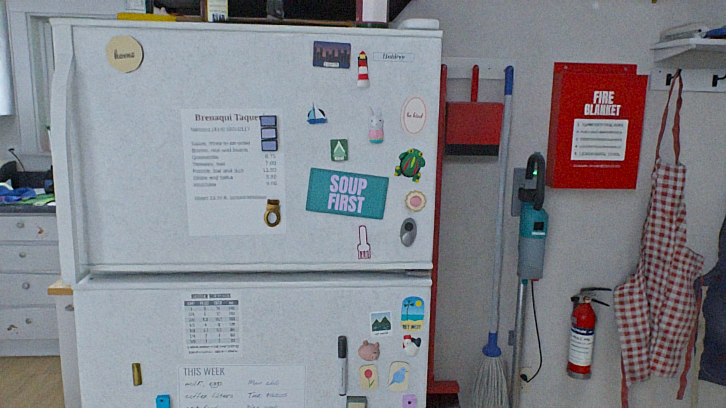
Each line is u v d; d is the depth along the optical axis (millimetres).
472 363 2159
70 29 1059
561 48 1962
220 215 1155
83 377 1192
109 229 1140
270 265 1184
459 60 1925
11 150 3495
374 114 1142
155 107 1104
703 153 2075
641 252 1992
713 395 2268
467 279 2094
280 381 1233
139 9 1223
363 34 1116
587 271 2125
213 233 1160
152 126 1110
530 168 1968
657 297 2051
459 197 2033
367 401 1263
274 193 1157
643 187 2081
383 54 1125
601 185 1983
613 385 2224
